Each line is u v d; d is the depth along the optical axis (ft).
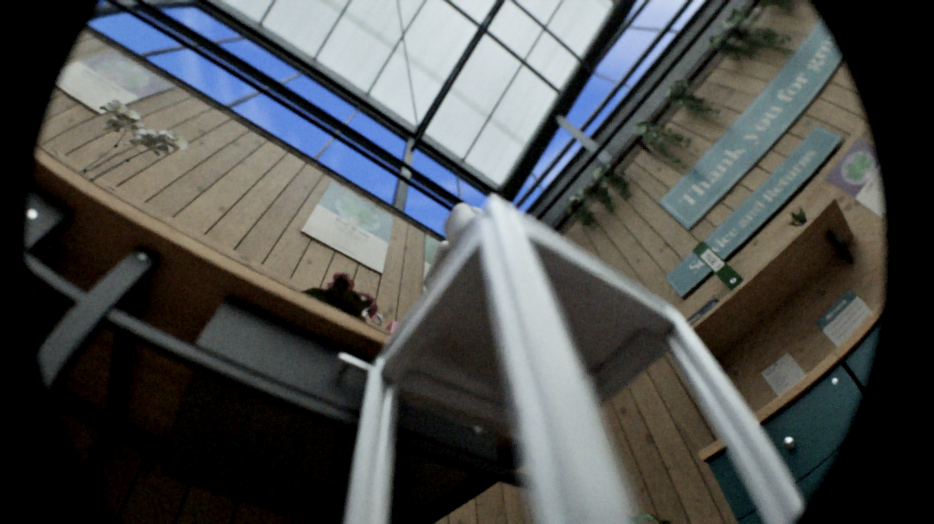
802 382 3.102
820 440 2.743
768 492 1.144
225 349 1.833
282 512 2.795
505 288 1.187
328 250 6.695
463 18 15.081
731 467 3.340
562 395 0.776
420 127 15.247
